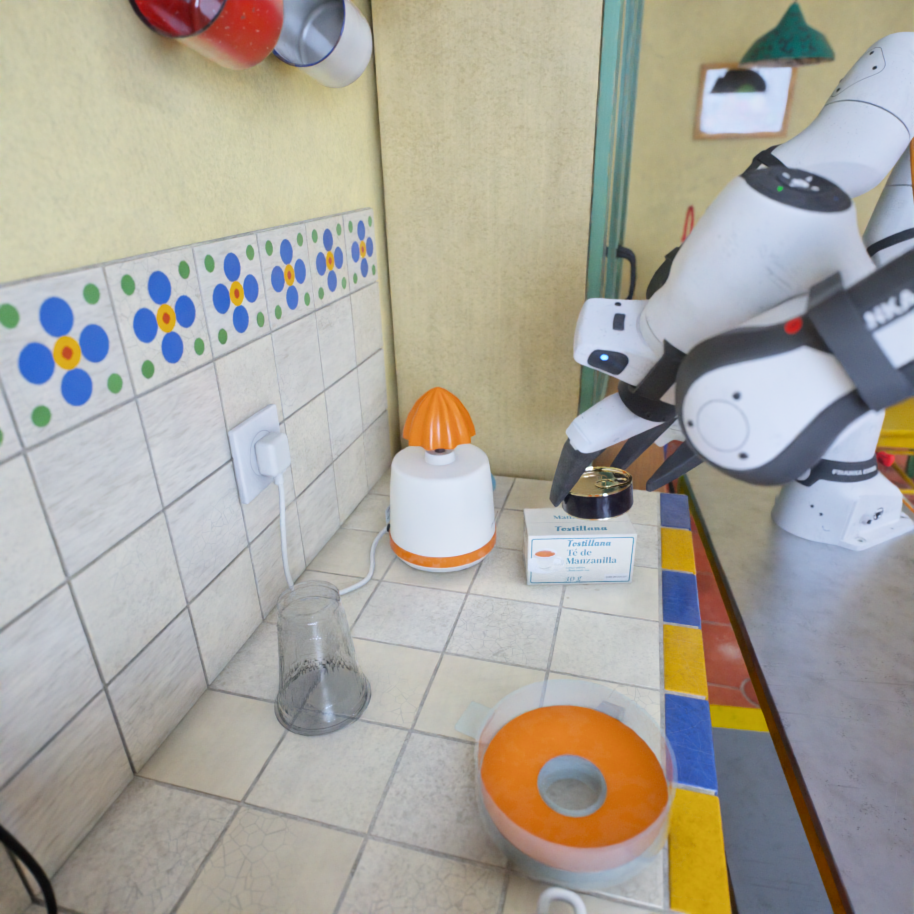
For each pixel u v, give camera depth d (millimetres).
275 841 511
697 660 680
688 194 3293
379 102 922
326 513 889
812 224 396
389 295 1071
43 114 435
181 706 619
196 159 586
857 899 555
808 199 397
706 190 3264
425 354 1066
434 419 771
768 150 815
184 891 478
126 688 545
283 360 742
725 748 1349
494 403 1071
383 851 502
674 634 717
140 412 533
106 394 495
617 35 817
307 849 504
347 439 933
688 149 3210
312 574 836
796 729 718
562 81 852
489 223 952
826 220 395
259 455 679
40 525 449
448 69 881
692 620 737
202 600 636
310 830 518
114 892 478
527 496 1011
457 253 983
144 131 523
